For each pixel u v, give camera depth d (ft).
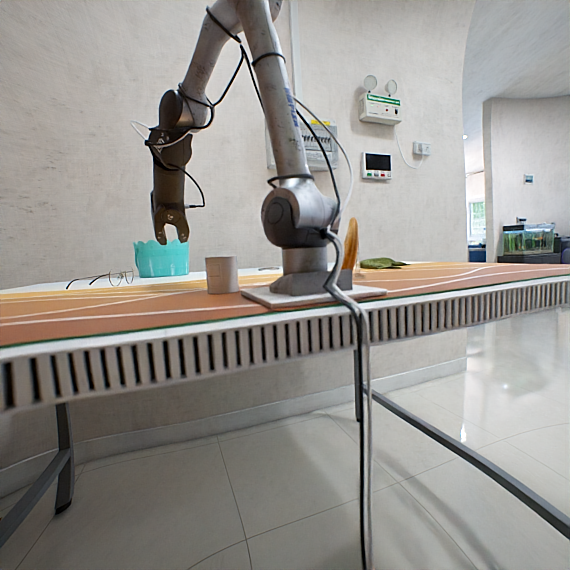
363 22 5.611
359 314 1.124
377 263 3.111
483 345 8.831
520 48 10.009
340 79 5.531
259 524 3.305
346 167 5.703
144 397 4.769
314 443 4.811
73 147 4.176
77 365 0.797
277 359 1.016
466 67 10.238
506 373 6.782
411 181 6.243
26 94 4.015
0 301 1.883
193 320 1.019
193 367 0.911
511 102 12.749
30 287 3.021
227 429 5.238
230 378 5.231
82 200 4.271
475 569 2.933
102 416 4.563
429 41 6.171
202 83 1.752
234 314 1.082
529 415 5.098
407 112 6.099
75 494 3.964
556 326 10.197
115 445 4.618
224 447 4.812
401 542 3.037
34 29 4.052
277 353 1.017
